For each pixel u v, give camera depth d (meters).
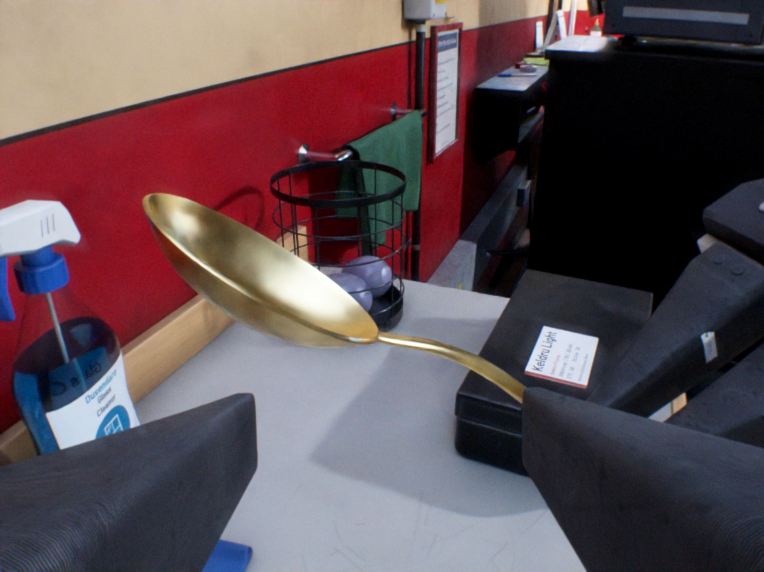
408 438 0.552
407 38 1.180
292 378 0.639
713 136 1.464
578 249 1.736
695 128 1.474
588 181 1.642
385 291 0.769
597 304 0.635
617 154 1.580
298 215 0.886
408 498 0.486
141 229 0.586
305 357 0.675
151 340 0.604
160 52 0.565
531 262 1.812
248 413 0.102
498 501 0.481
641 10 1.465
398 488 0.496
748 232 0.196
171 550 0.063
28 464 0.059
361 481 0.503
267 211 0.803
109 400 0.447
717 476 0.051
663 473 0.055
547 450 0.090
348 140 1.004
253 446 0.105
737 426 0.159
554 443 0.086
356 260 0.769
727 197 0.213
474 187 1.992
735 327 0.188
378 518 0.467
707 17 1.410
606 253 1.707
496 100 1.763
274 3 0.729
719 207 0.212
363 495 0.489
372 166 0.746
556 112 1.598
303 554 0.436
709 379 2.086
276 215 0.827
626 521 0.059
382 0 1.034
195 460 0.073
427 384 0.628
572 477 0.077
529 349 0.557
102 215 0.535
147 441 0.070
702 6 1.406
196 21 0.604
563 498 0.081
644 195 1.596
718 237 0.217
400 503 0.481
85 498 0.050
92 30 0.485
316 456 0.531
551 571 0.419
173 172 0.615
